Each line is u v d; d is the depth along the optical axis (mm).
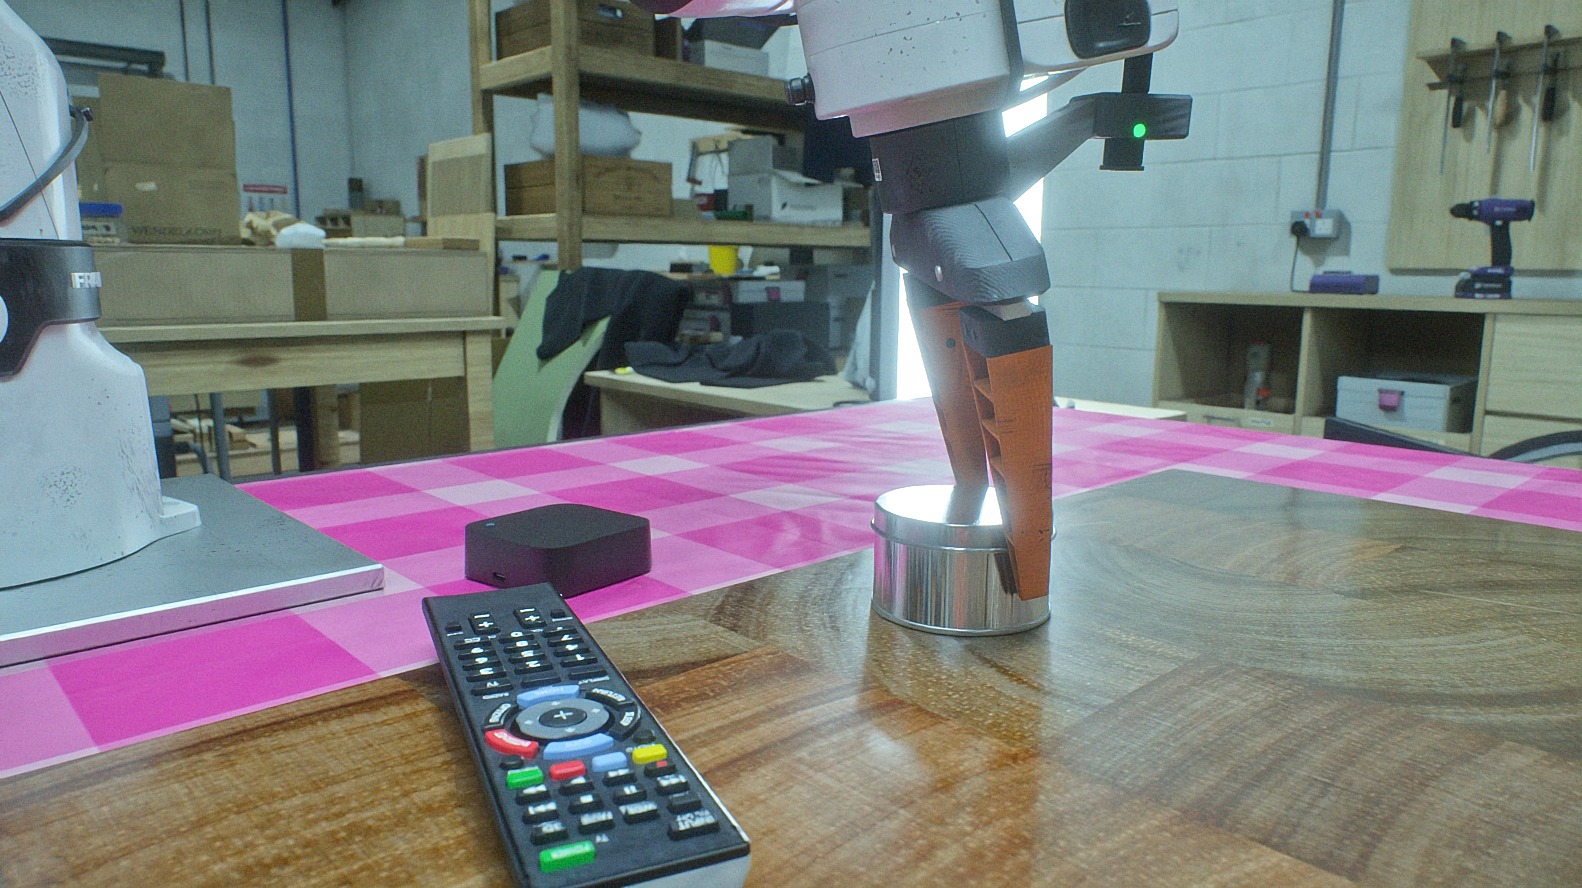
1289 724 333
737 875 224
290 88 9119
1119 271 3900
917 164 378
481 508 617
